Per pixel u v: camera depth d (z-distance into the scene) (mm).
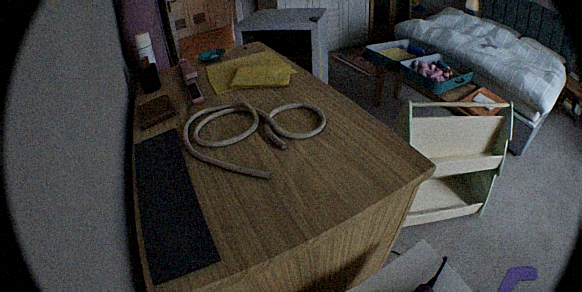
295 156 436
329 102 560
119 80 606
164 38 869
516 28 2368
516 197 1306
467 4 2814
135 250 343
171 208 357
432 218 1220
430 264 409
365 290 390
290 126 501
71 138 249
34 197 136
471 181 1321
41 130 175
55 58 225
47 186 164
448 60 1743
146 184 394
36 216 131
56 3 217
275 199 370
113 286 217
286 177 402
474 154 1119
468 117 980
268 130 478
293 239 319
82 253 186
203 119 522
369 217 393
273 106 560
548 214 1133
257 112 528
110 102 477
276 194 377
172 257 294
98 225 253
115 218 319
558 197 1208
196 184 399
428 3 3705
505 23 2501
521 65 1423
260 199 371
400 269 412
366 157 424
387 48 1983
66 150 227
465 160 1019
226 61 786
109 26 569
